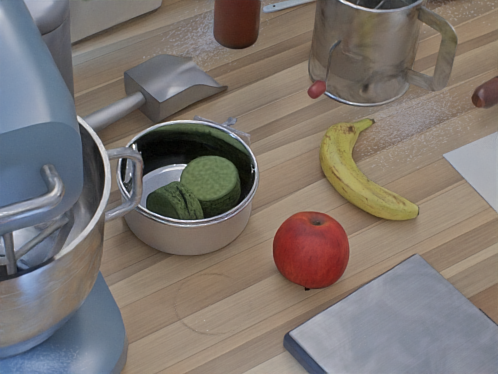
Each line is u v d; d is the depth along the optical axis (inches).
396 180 52.39
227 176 50.07
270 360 45.88
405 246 49.99
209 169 50.41
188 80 55.65
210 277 48.31
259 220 50.42
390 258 49.52
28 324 39.77
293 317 47.27
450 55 52.93
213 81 55.71
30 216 35.54
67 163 34.79
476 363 45.02
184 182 50.13
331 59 54.15
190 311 47.15
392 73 54.26
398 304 46.60
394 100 55.64
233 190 49.72
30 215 33.53
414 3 51.86
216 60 56.72
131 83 53.68
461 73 57.18
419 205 51.52
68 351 43.83
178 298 47.53
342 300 46.56
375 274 48.92
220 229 48.05
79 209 44.61
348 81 54.41
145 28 57.90
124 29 57.76
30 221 35.69
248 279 48.36
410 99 55.79
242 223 49.13
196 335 46.43
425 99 55.85
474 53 58.18
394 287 47.13
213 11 59.03
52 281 38.89
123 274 48.14
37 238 43.50
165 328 46.55
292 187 51.75
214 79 55.86
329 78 54.91
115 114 52.44
